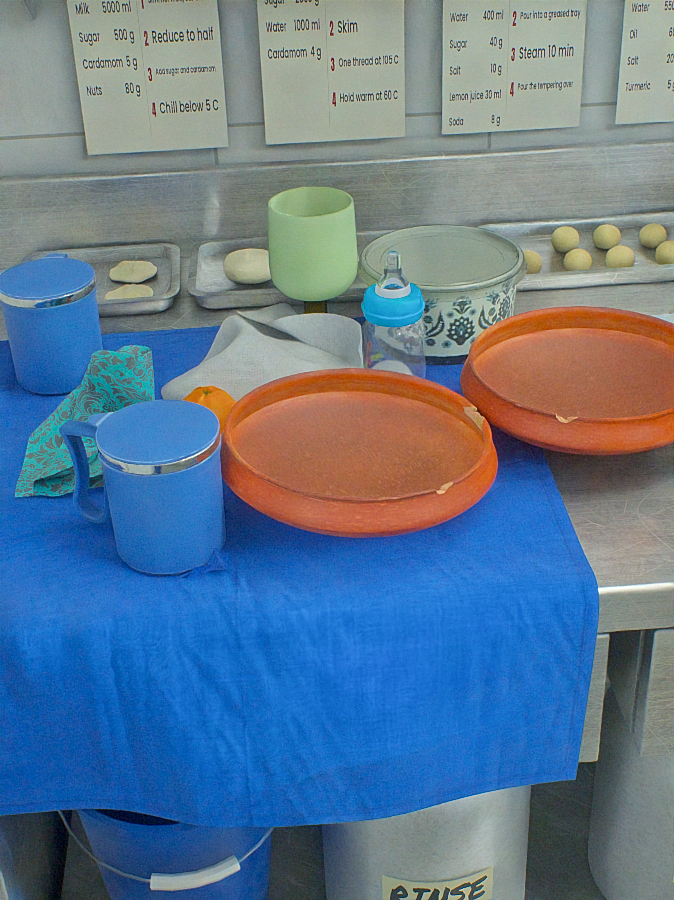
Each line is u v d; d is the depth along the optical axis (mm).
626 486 993
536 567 903
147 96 1326
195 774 895
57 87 1331
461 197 1404
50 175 1367
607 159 1394
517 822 1323
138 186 1370
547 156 1387
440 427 1016
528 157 1386
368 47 1317
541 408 1072
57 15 1293
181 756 891
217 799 902
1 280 1122
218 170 1368
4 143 1357
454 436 1004
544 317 1118
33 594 899
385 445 1019
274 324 1154
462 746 919
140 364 1048
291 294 1162
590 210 1423
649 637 926
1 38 1301
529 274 1291
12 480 1030
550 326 1129
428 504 877
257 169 1370
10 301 1100
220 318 1279
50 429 1069
